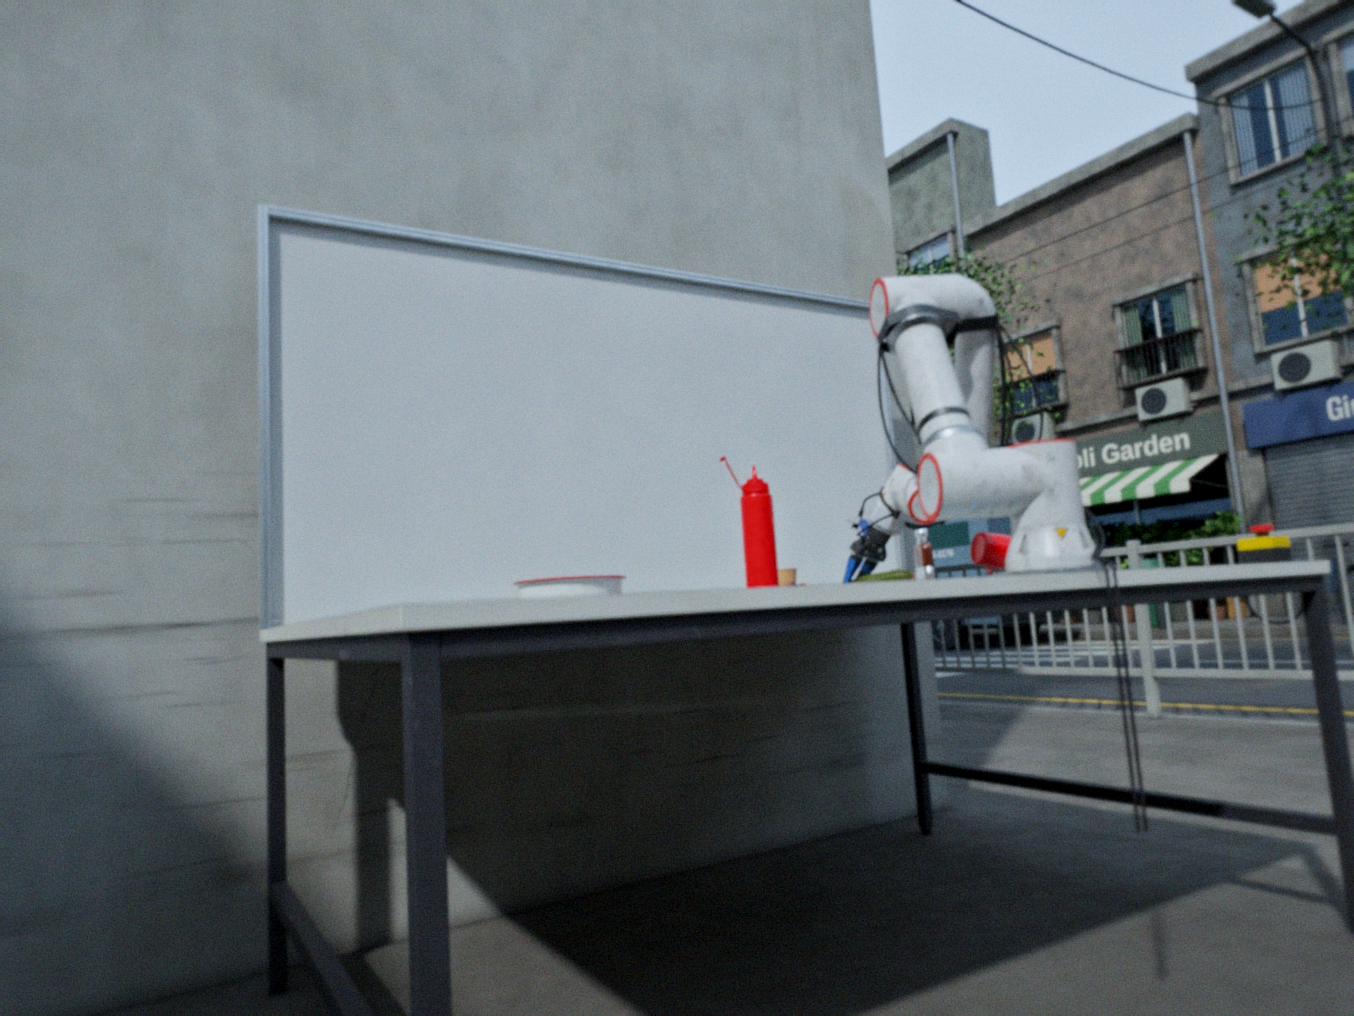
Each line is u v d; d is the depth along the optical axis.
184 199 2.089
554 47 2.684
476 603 0.954
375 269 2.179
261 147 2.197
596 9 2.785
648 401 2.513
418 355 2.203
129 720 1.894
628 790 2.478
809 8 3.291
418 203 2.391
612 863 2.423
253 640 2.039
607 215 2.701
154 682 1.927
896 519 1.977
